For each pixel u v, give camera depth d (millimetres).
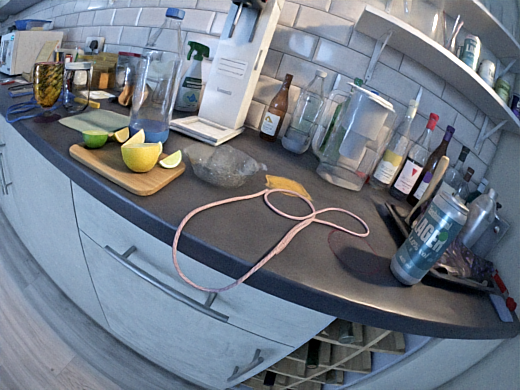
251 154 542
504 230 315
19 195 520
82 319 690
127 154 269
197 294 313
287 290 227
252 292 273
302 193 431
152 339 489
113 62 803
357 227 372
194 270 291
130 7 753
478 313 190
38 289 678
